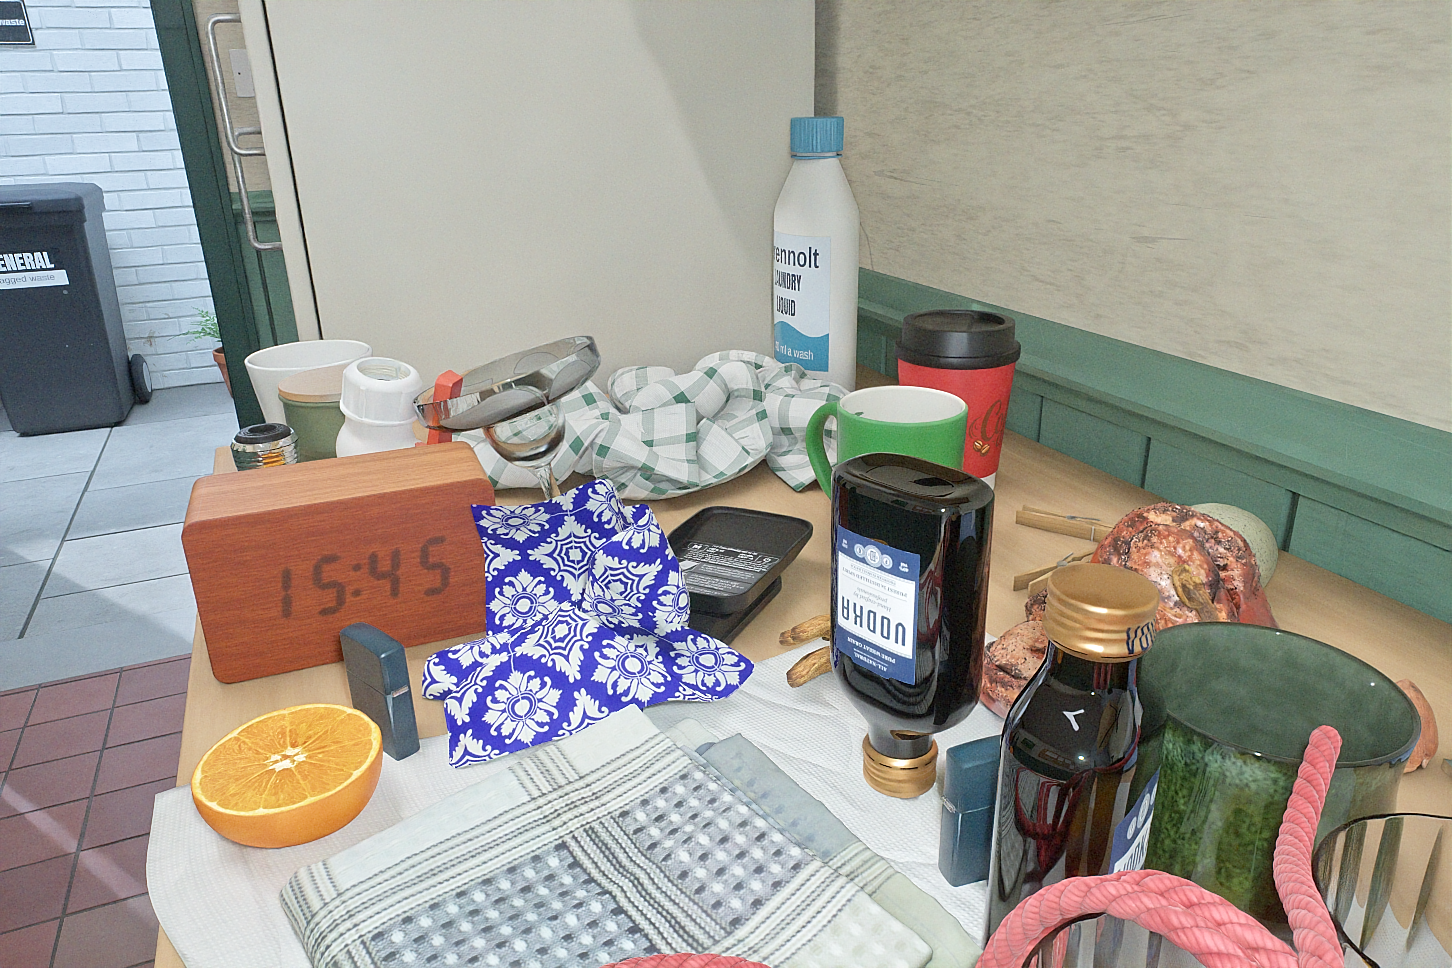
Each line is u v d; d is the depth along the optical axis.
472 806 0.390
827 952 0.331
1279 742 0.396
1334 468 0.572
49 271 3.657
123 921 1.581
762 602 0.576
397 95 0.883
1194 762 0.333
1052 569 0.605
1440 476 0.529
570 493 0.526
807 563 0.639
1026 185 0.807
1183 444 0.689
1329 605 0.573
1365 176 0.558
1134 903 0.234
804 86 1.023
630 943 0.338
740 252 1.055
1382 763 0.313
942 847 0.381
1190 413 0.660
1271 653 0.386
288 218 0.883
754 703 0.495
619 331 1.032
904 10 0.918
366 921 0.341
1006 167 0.825
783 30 0.996
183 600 2.578
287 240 0.889
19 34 3.861
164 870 0.399
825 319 0.910
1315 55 0.573
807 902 0.347
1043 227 0.797
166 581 2.682
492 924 0.341
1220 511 0.551
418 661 0.541
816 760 0.453
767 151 1.030
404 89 0.884
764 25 0.987
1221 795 0.330
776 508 0.722
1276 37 0.592
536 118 0.933
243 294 2.107
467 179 0.928
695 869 0.367
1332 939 0.212
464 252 0.948
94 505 3.195
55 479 3.425
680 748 0.431
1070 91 0.748
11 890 1.650
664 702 0.497
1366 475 0.556
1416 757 0.429
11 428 3.971
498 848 0.373
